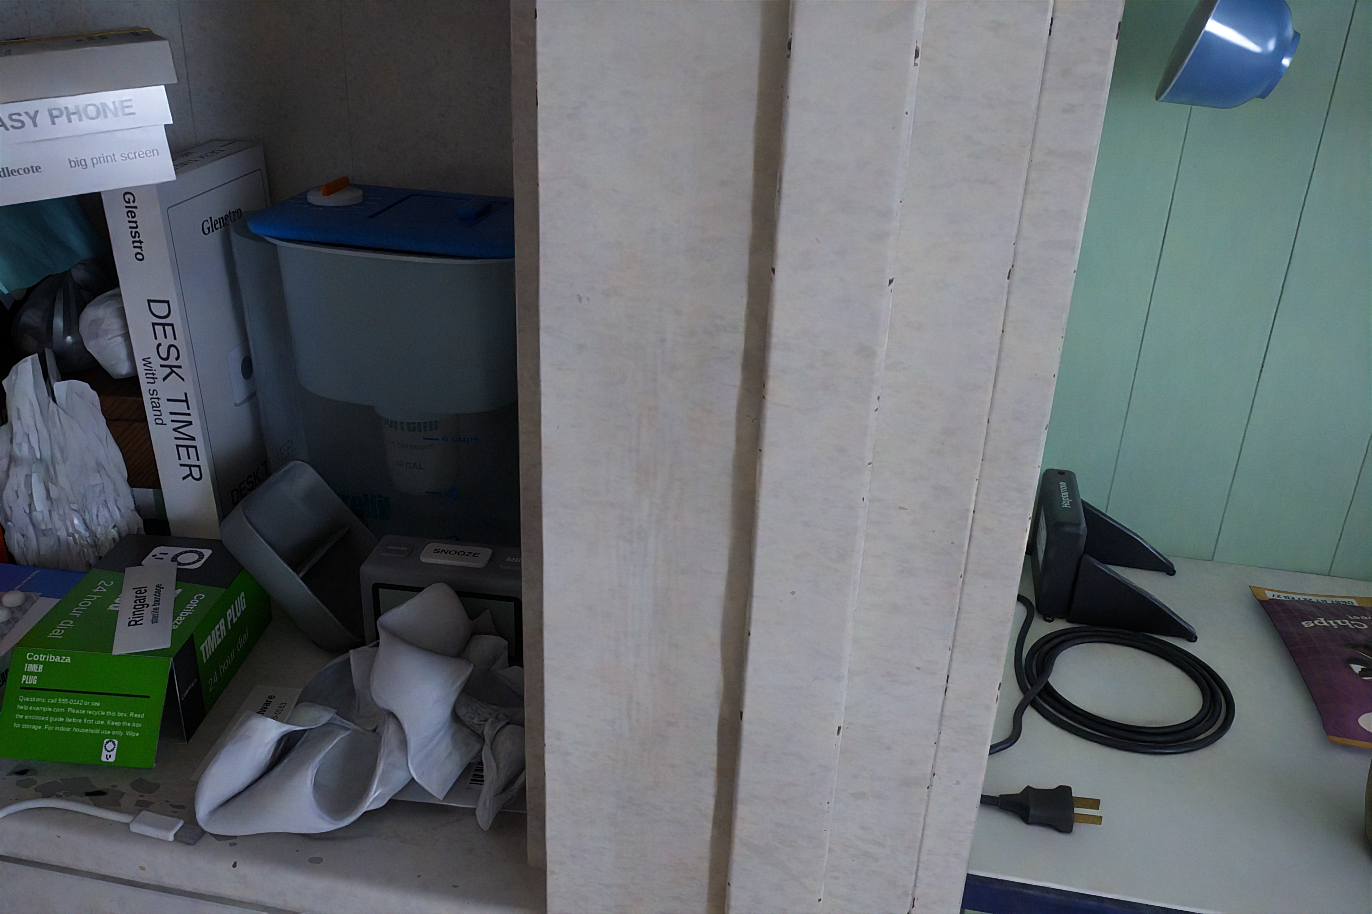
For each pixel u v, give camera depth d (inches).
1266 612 35.70
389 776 22.54
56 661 23.87
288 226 26.49
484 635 25.33
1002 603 16.69
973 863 25.87
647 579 17.39
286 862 21.91
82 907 23.78
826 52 13.51
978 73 13.73
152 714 23.59
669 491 16.73
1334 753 29.80
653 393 16.16
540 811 21.45
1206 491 37.44
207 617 25.35
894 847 18.50
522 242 17.12
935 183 14.32
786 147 14.03
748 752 17.71
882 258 14.34
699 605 17.39
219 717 25.57
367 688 24.78
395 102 29.72
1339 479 36.47
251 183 30.12
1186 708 31.23
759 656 16.99
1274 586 37.11
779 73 14.16
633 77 14.51
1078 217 14.39
